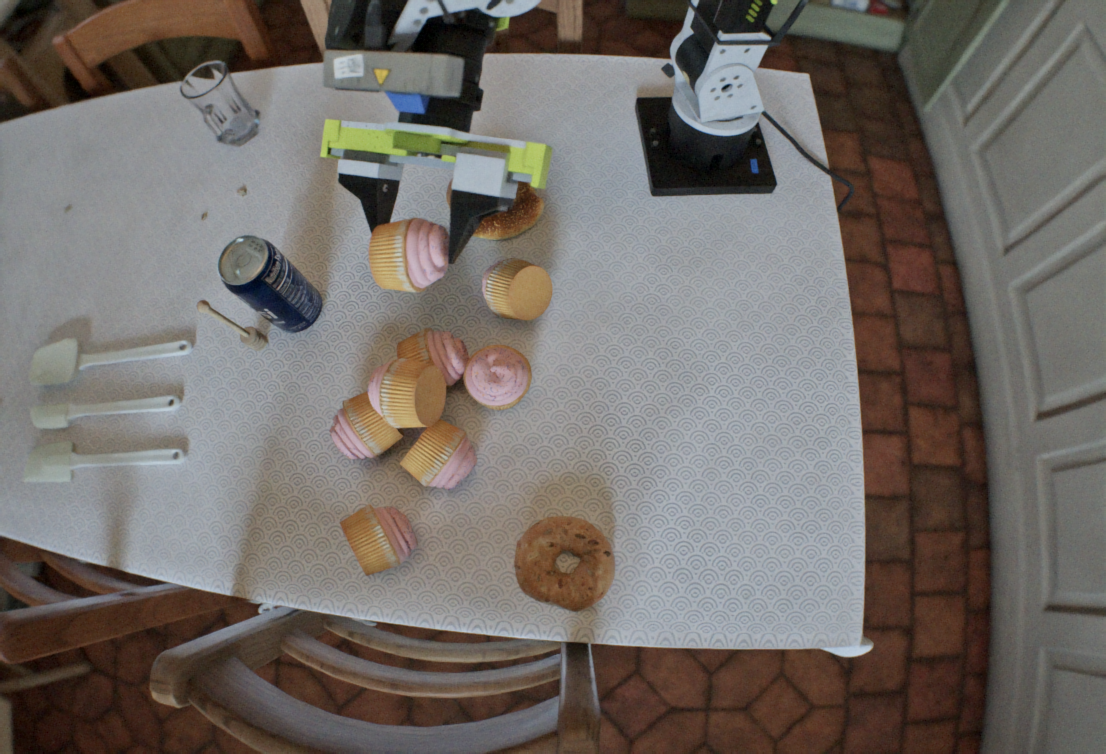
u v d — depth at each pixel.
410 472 0.474
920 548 1.172
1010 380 1.150
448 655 0.612
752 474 0.498
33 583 0.548
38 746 1.100
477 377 0.479
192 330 0.570
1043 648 0.915
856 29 1.562
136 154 0.657
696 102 0.515
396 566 0.489
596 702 0.370
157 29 0.677
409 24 0.321
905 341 1.318
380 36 0.306
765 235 0.566
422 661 1.166
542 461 0.511
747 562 0.476
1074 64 0.837
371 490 0.511
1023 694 0.931
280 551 0.497
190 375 0.555
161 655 0.371
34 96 0.745
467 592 0.480
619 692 1.128
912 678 1.085
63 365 0.554
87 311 0.588
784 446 0.503
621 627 0.465
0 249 0.634
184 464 0.527
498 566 0.486
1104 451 0.842
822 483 0.491
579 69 0.645
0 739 0.826
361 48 0.337
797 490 0.491
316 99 0.657
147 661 1.177
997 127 1.164
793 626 0.456
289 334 0.561
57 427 0.538
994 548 1.141
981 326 1.267
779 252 0.560
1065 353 0.967
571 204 0.587
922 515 1.193
